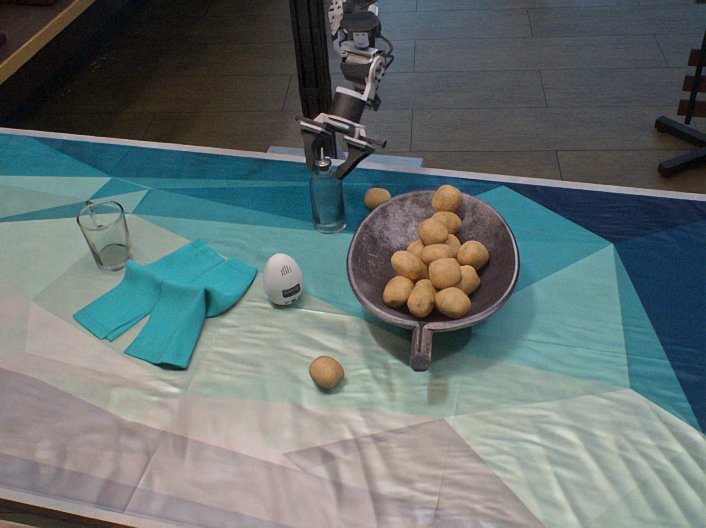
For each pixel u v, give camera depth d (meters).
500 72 3.474
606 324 1.224
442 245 1.230
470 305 1.146
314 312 1.283
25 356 1.248
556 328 1.224
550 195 1.476
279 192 1.536
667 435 1.066
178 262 1.384
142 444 1.107
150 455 1.093
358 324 1.256
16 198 1.574
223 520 1.011
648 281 1.289
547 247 1.367
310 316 1.276
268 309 1.294
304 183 1.553
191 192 1.553
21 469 1.088
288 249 1.405
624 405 1.107
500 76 3.448
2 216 1.532
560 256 1.348
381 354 1.206
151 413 1.148
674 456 1.041
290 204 1.504
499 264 1.250
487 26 3.819
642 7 3.872
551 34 3.716
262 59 3.704
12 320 1.312
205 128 3.273
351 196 1.512
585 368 1.161
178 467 1.075
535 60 3.536
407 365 1.186
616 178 2.844
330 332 1.247
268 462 1.072
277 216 1.479
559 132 3.090
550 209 1.445
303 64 1.822
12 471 1.087
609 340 1.199
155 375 1.202
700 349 1.175
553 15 3.865
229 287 1.331
